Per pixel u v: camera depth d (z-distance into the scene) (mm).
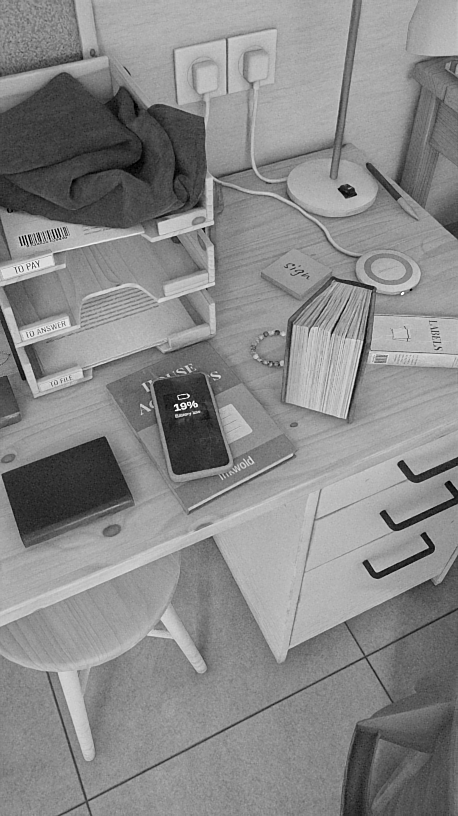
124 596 996
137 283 848
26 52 895
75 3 873
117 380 861
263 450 795
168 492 777
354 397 795
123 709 1328
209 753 1280
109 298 956
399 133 1304
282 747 1287
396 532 1116
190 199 754
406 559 1149
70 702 1112
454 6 697
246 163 1195
